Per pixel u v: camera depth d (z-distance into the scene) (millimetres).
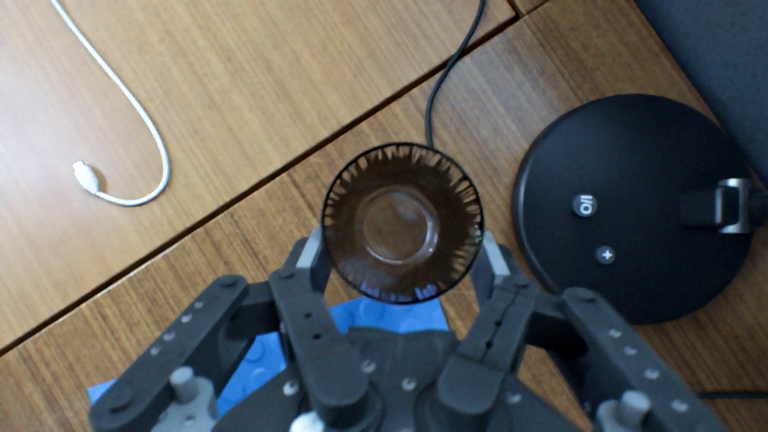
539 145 279
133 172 307
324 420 80
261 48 307
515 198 284
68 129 310
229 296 122
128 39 311
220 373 116
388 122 301
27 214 309
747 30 262
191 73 308
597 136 275
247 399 89
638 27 296
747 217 236
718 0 267
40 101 312
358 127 302
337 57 304
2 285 308
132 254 305
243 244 302
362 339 106
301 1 307
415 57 302
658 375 94
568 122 278
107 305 304
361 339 106
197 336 105
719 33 279
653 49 295
